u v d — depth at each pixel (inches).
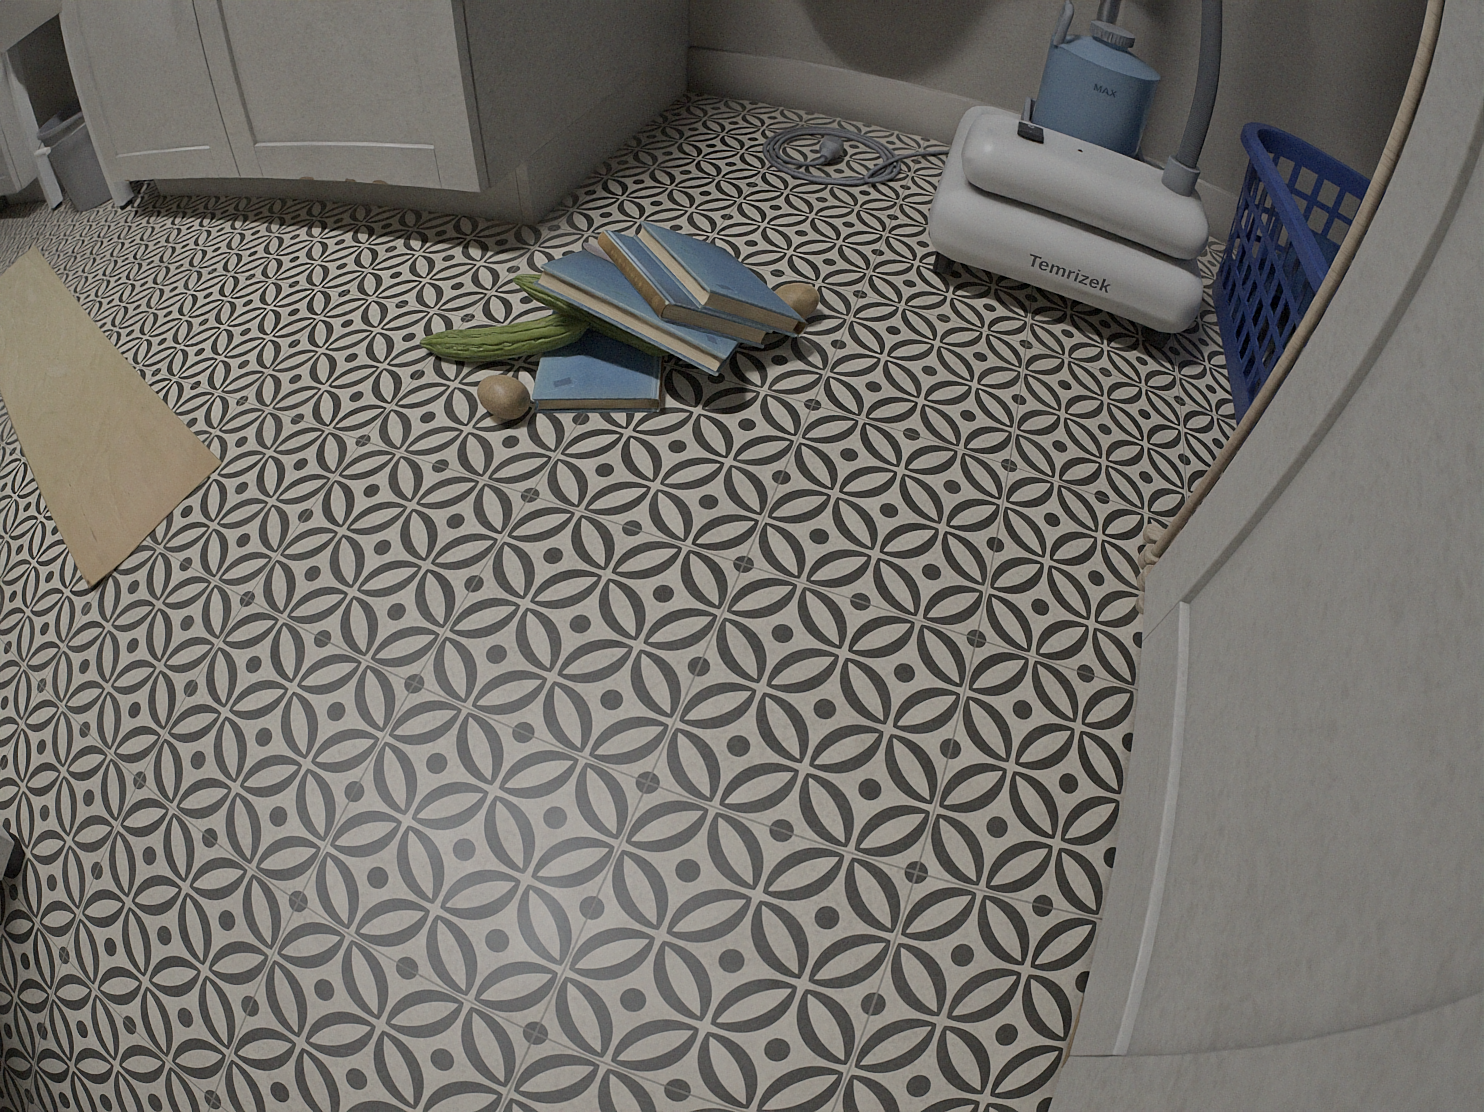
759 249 34.99
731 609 23.89
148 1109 12.71
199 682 21.43
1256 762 11.42
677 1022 16.89
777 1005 17.22
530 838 19.57
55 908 15.89
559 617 23.54
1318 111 29.91
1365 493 9.94
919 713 22.04
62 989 14.23
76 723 19.94
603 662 22.72
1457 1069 2.92
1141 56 33.63
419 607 23.53
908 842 19.81
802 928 18.43
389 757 20.62
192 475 26.37
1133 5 31.19
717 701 22.14
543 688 22.16
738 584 24.41
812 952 18.06
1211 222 39.57
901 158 40.76
